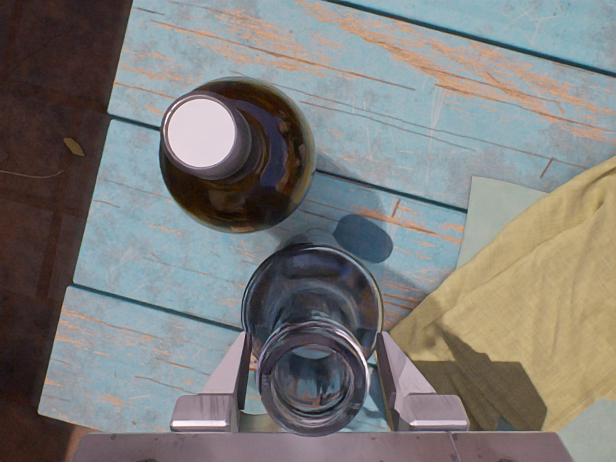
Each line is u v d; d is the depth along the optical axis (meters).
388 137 0.378
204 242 0.386
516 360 0.375
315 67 0.376
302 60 0.376
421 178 0.379
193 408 0.130
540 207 0.366
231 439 0.115
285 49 0.375
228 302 0.389
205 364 0.394
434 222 0.381
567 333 0.379
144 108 0.381
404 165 0.379
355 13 0.372
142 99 0.381
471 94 0.374
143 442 0.114
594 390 0.383
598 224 0.356
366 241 0.383
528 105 0.374
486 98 0.374
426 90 0.375
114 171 0.385
